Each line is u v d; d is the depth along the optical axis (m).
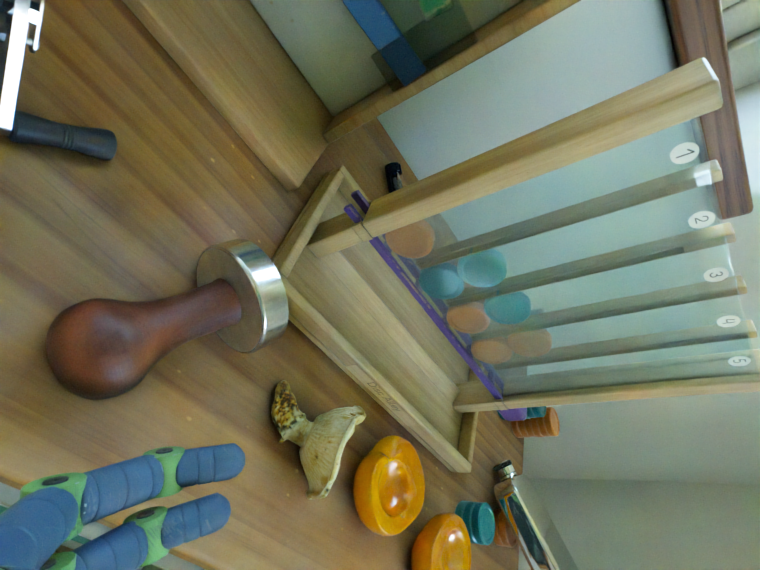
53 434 0.175
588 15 0.360
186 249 0.241
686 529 0.804
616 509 0.884
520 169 0.225
